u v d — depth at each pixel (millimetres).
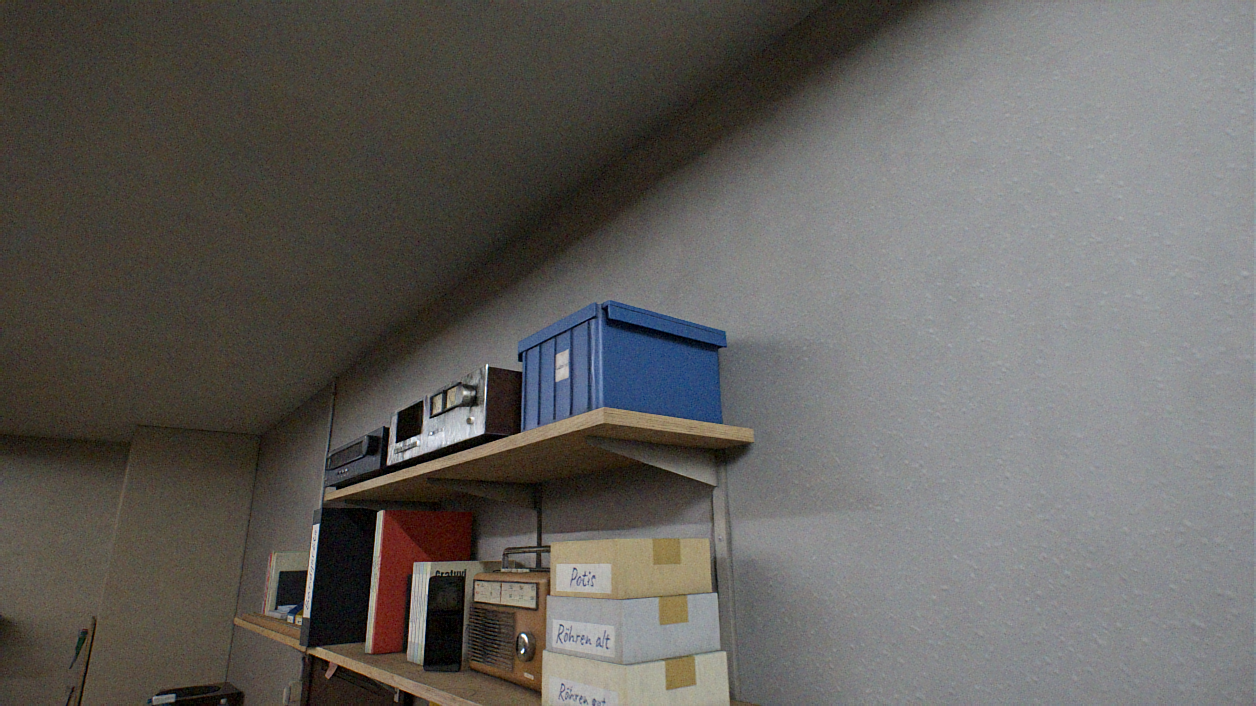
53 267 1772
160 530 3715
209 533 3856
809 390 876
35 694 3781
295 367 2735
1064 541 617
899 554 741
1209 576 533
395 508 1702
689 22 1002
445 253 1743
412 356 2152
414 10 969
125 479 3822
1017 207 702
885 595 746
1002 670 640
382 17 980
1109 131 644
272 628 1907
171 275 1838
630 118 1220
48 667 3841
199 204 1478
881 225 831
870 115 872
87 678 3379
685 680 774
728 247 1047
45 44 1016
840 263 871
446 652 1148
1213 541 535
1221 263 560
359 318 2197
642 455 886
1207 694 522
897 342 786
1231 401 540
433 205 1505
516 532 1428
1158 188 604
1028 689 620
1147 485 575
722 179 1085
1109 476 598
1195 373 561
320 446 2922
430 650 1159
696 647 809
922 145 804
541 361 939
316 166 1346
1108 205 634
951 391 725
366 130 1237
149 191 1422
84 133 1227
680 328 910
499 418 999
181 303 2037
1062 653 604
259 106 1165
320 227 1592
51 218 1523
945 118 785
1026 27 726
